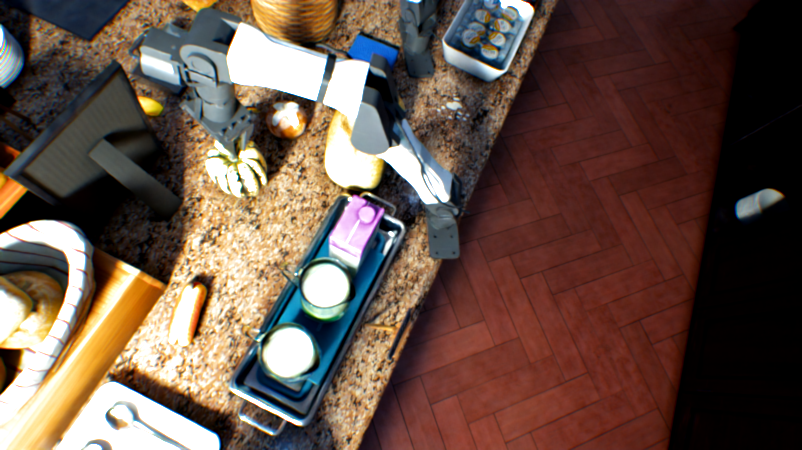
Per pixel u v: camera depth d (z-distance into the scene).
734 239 1.838
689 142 2.356
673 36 2.641
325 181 0.928
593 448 1.708
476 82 1.089
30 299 0.559
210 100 0.612
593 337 1.872
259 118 0.957
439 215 0.828
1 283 0.537
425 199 0.791
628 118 2.349
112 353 0.724
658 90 2.459
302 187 0.915
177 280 0.809
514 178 2.098
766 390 1.392
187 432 0.718
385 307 0.852
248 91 0.977
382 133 0.585
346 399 0.782
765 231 1.713
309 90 0.556
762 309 1.548
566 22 2.538
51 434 0.665
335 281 0.715
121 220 0.832
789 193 2.179
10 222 0.799
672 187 2.229
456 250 0.907
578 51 2.470
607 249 2.038
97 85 0.589
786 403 1.314
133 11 1.005
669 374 1.866
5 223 0.797
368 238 0.655
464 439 1.645
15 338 0.570
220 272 0.826
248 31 0.525
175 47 0.554
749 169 2.194
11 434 0.582
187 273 0.816
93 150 0.654
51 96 0.899
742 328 1.592
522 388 1.747
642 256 2.055
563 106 2.307
